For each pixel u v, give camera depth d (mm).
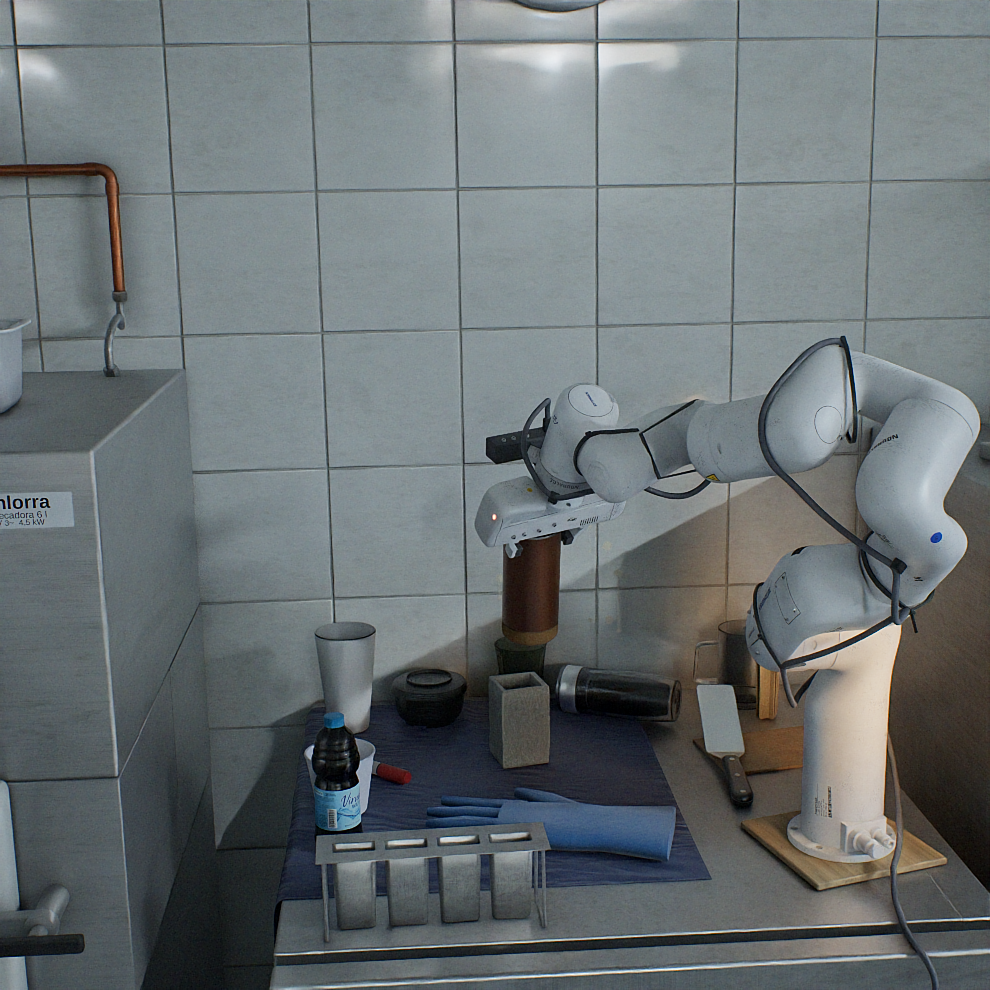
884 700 1622
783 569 1523
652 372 2121
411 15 1990
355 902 1513
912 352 2142
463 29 1999
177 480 1922
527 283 2080
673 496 1675
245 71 1991
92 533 1424
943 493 1363
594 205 2063
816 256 2102
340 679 2030
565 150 2044
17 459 1403
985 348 2149
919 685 1988
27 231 2016
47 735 1465
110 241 2001
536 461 1728
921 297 2125
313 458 2114
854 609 1491
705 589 2199
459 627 2186
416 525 2146
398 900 1518
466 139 2031
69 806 1483
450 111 2021
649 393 2128
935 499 1347
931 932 1507
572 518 1787
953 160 2085
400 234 2053
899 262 2112
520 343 2099
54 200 2010
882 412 1452
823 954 1466
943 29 2044
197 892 1987
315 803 1693
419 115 2020
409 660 2191
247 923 2265
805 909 1549
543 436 1785
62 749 1470
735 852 1682
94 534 1424
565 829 1689
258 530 2131
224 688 2180
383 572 2158
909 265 2114
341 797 1674
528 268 2076
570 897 1583
